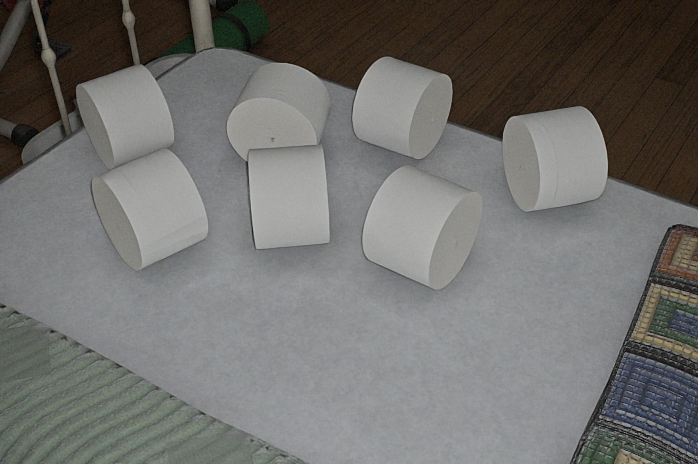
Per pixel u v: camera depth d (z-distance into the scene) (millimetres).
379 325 1067
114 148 1242
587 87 2624
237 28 2690
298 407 975
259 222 1093
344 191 1268
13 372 988
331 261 1155
